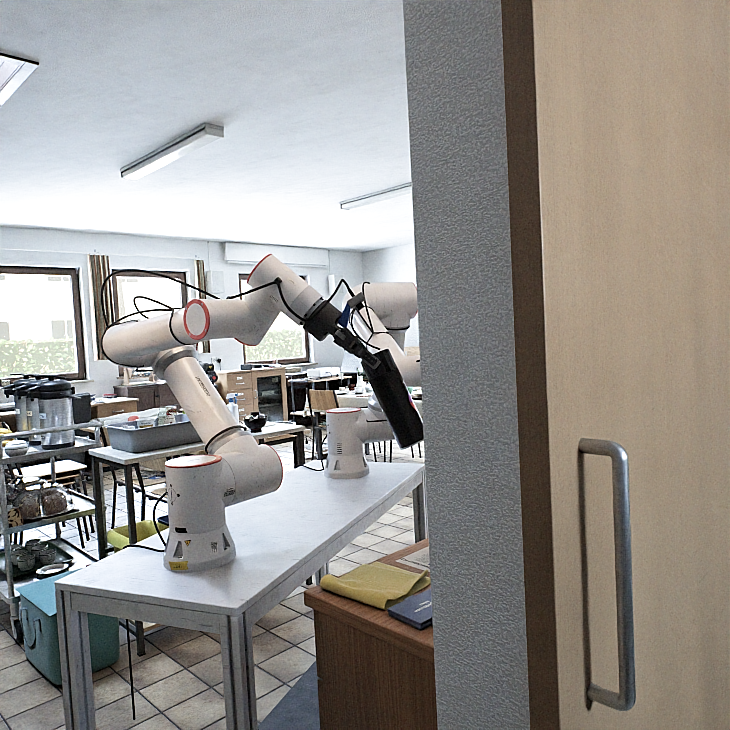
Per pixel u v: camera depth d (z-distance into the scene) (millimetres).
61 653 1220
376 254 9923
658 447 892
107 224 6651
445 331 800
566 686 697
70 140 3873
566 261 698
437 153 789
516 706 763
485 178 740
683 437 965
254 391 7949
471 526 793
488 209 740
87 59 2788
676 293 944
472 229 759
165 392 7316
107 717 2213
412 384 1536
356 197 5934
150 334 1290
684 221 969
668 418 920
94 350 7056
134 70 2925
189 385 1461
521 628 749
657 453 889
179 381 1470
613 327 785
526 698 752
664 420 908
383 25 2616
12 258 6525
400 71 3092
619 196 798
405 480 1897
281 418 8413
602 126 763
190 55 2801
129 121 3595
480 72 734
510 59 671
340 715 1143
